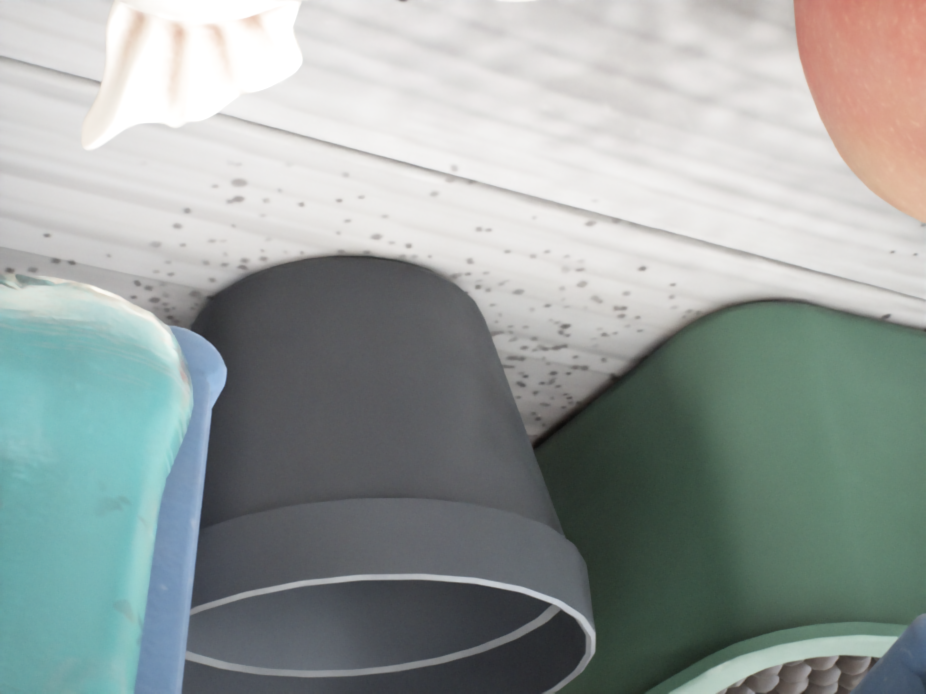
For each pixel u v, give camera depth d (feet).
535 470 1.338
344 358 1.294
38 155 1.235
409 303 1.346
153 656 0.220
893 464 1.415
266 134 1.240
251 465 1.248
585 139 1.272
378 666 1.488
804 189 1.350
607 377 1.580
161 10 0.849
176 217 1.313
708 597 1.363
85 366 0.248
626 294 1.462
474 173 1.295
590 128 1.261
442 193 1.316
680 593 1.397
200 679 1.432
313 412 1.264
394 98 1.213
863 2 0.908
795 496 1.358
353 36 1.154
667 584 1.415
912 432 1.448
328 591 1.503
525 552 1.239
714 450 1.409
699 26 1.176
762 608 1.317
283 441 1.253
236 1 0.841
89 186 1.271
